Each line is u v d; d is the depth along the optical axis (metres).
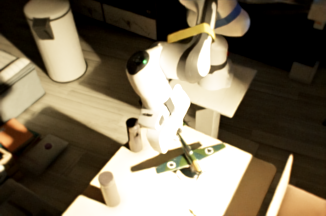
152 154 1.230
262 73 2.612
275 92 2.463
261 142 2.151
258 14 2.384
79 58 2.552
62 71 2.518
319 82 2.522
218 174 1.163
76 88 2.558
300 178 1.962
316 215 1.219
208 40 0.853
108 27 3.124
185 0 0.903
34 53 2.881
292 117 2.290
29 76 2.308
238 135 2.196
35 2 2.287
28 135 2.146
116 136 2.221
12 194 1.747
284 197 1.247
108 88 2.547
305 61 2.424
